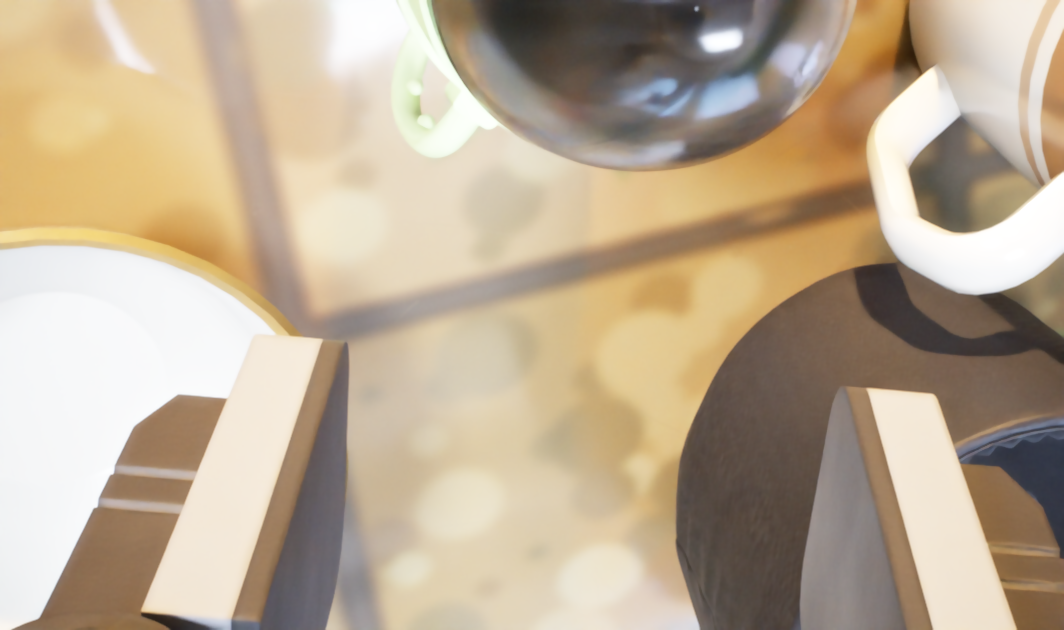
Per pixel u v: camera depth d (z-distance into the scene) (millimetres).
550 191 406
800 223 429
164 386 395
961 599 103
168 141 375
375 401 420
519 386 429
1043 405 335
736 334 439
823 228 431
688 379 442
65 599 102
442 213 401
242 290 340
